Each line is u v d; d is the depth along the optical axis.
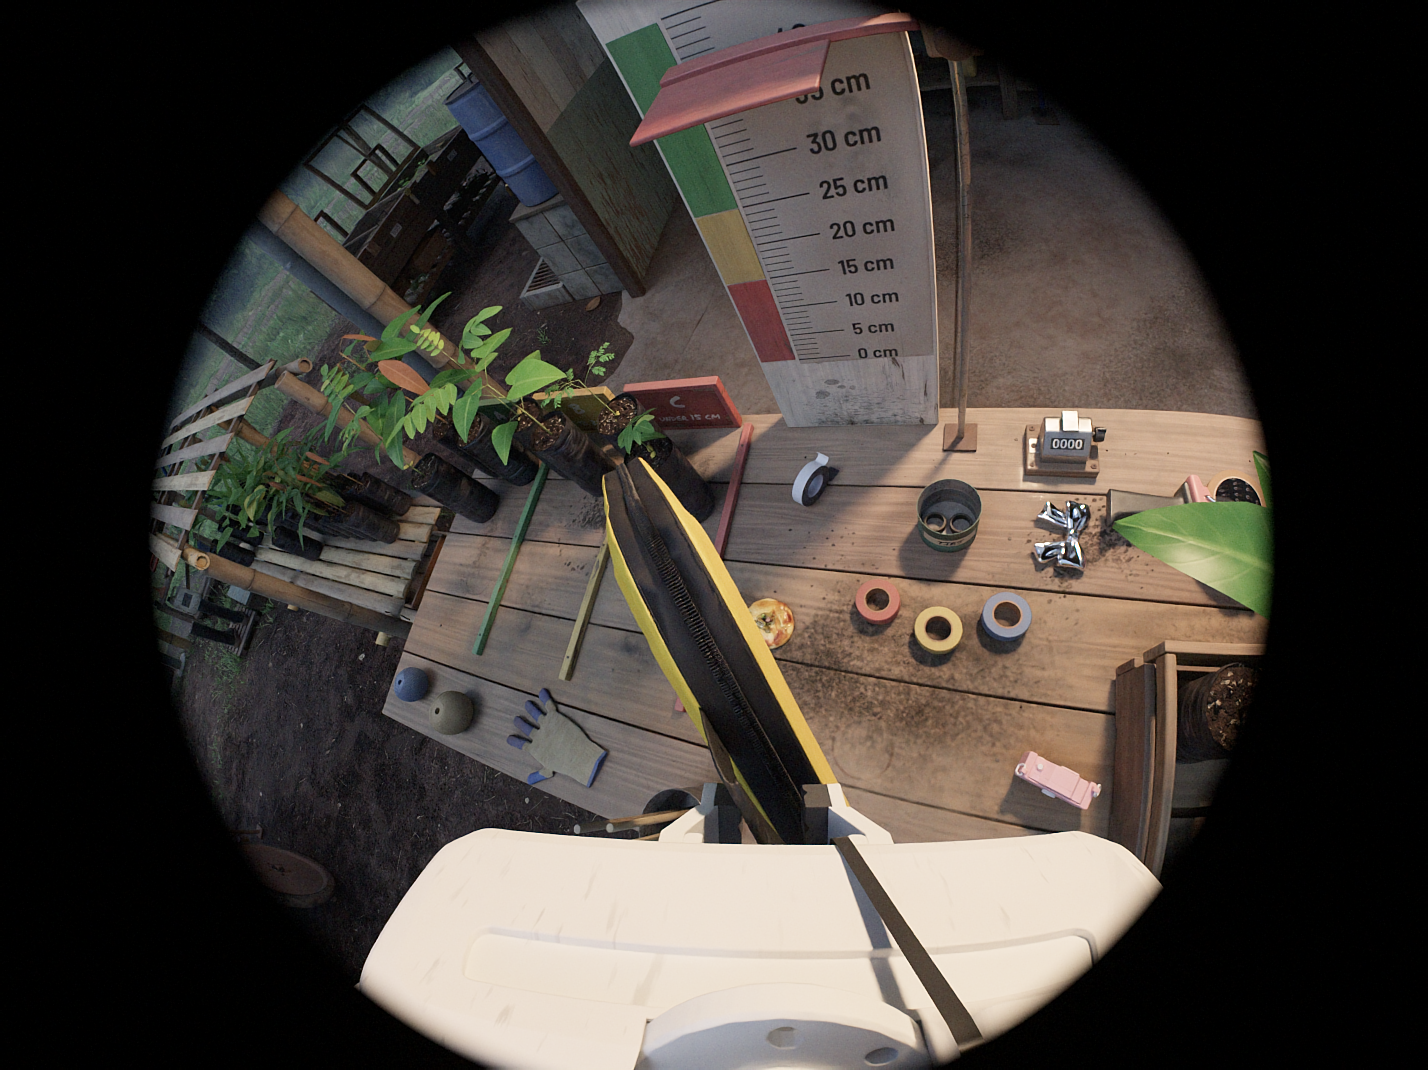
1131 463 0.639
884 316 0.607
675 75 0.362
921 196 0.449
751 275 0.598
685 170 0.483
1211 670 0.451
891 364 0.685
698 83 0.348
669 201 2.710
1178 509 0.244
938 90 2.364
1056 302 1.625
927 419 0.778
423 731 0.976
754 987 0.078
